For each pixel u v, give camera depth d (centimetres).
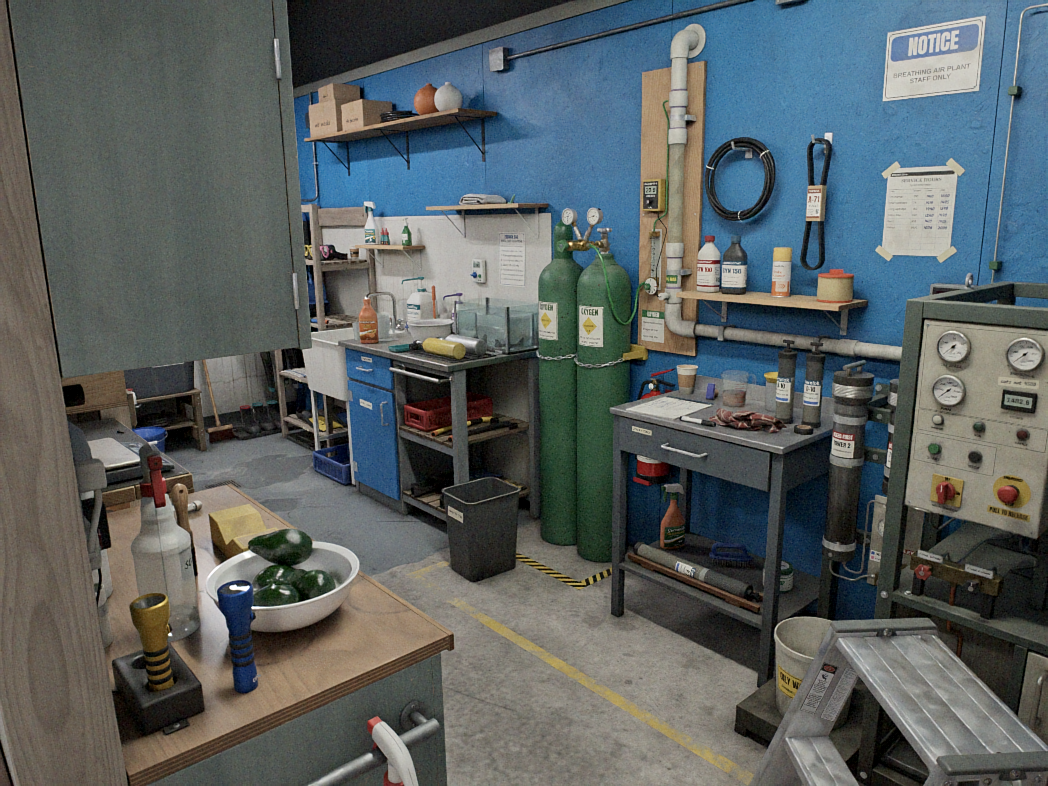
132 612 98.6
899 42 238.4
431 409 407.1
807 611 298.0
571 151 353.3
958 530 225.5
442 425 389.0
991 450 167.3
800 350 282.4
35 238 76.6
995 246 225.0
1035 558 196.8
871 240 255.9
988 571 173.3
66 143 77.1
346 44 514.8
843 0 249.5
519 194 385.1
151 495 118.1
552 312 342.9
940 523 223.9
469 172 412.4
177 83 83.2
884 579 190.7
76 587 84.5
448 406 414.0
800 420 261.3
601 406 331.9
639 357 335.1
